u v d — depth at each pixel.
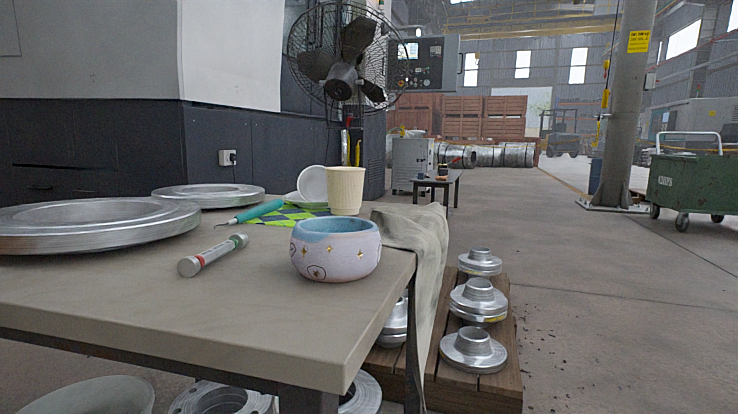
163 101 2.024
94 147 2.204
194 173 2.102
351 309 0.356
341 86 1.847
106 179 2.212
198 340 0.305
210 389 0.985
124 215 0.670
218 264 0.472
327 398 0.329
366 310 0.354
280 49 2.781
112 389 0.724
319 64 1.931
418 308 0.612
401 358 1.137
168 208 0.606
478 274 1.702
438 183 3.182
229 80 2.308
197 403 0.943
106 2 1.989
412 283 0.892
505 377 1.060
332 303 0.368
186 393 0.969
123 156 2.156
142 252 0.515
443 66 4.168
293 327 0.320
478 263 1.717
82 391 0.708
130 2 1.949
